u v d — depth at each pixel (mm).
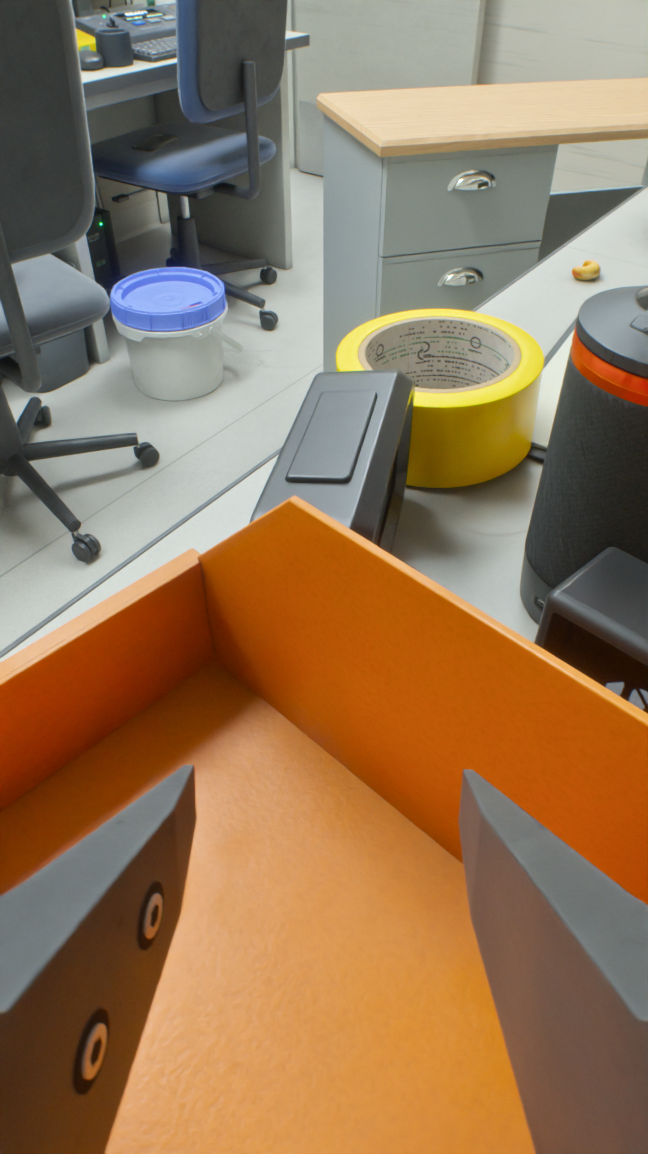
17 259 1323
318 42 3288
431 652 202
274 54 2086
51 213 1295
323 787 268
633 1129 67
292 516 216
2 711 237
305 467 284
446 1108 199
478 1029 213
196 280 2166
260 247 2854
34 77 1147
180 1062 206
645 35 2779
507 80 3144
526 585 329
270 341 2435
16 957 72
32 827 255
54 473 1913
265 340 2439
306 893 241
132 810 104
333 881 244
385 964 225
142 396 2183
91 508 1815
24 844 251
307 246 3020
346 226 1649
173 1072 204
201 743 280
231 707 292
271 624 259
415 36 3024
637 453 254
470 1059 208
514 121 1468
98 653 256
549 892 86
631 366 238
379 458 289
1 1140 65
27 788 263
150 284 2159
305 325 2519
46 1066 73
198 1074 204
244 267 2640
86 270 2130
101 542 1728
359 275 1636
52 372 2166
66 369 2201
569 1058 80
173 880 107
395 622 207
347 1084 203
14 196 1236
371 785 266
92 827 256
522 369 384
